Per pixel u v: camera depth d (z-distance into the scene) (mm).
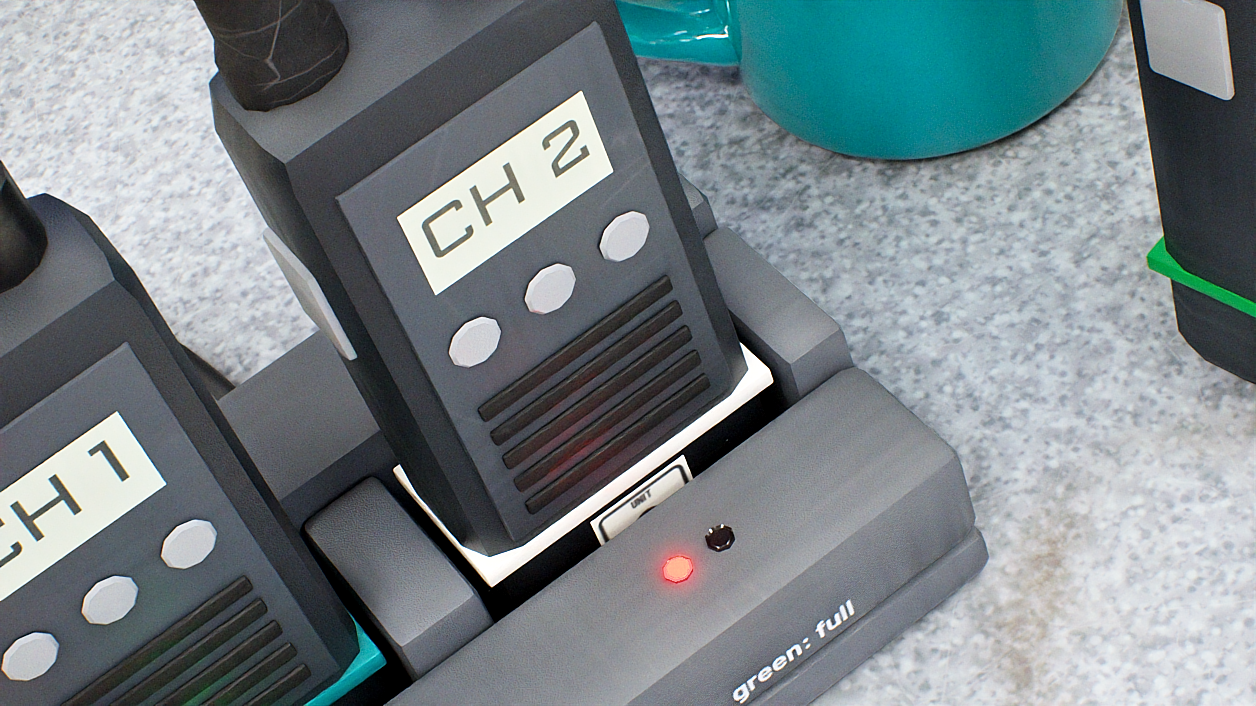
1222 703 380
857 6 433
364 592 386
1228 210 378
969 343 437
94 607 337
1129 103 462
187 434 331
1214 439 411
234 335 485
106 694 349
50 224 321
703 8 473
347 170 322
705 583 377
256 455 401
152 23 552
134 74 543
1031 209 452
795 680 390
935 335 440
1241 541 397
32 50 558
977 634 399
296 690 371
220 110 330
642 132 349
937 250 452
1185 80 359
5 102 549
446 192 332
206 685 358
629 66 342
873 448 385
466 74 325
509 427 364
